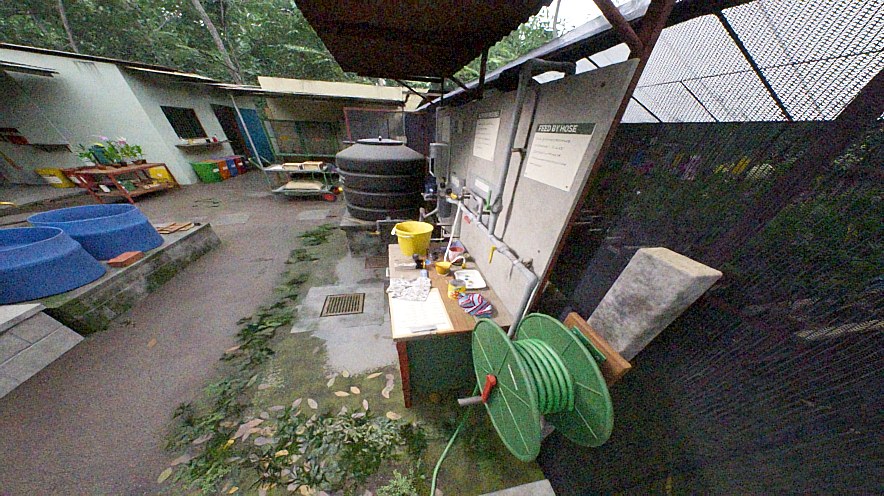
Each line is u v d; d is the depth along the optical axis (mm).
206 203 4613
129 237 2183
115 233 2104
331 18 939
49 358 1566
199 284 2372
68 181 5169
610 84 514
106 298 1885
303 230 3668
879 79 300
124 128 4998
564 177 670
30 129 4708
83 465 1122
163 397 1407
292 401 1419
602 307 609
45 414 1302
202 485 1073
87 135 4966
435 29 1016
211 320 1958
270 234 3486
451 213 1957
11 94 4375
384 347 1794
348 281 2528
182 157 5682
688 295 448
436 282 1280
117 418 1300
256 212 4288
